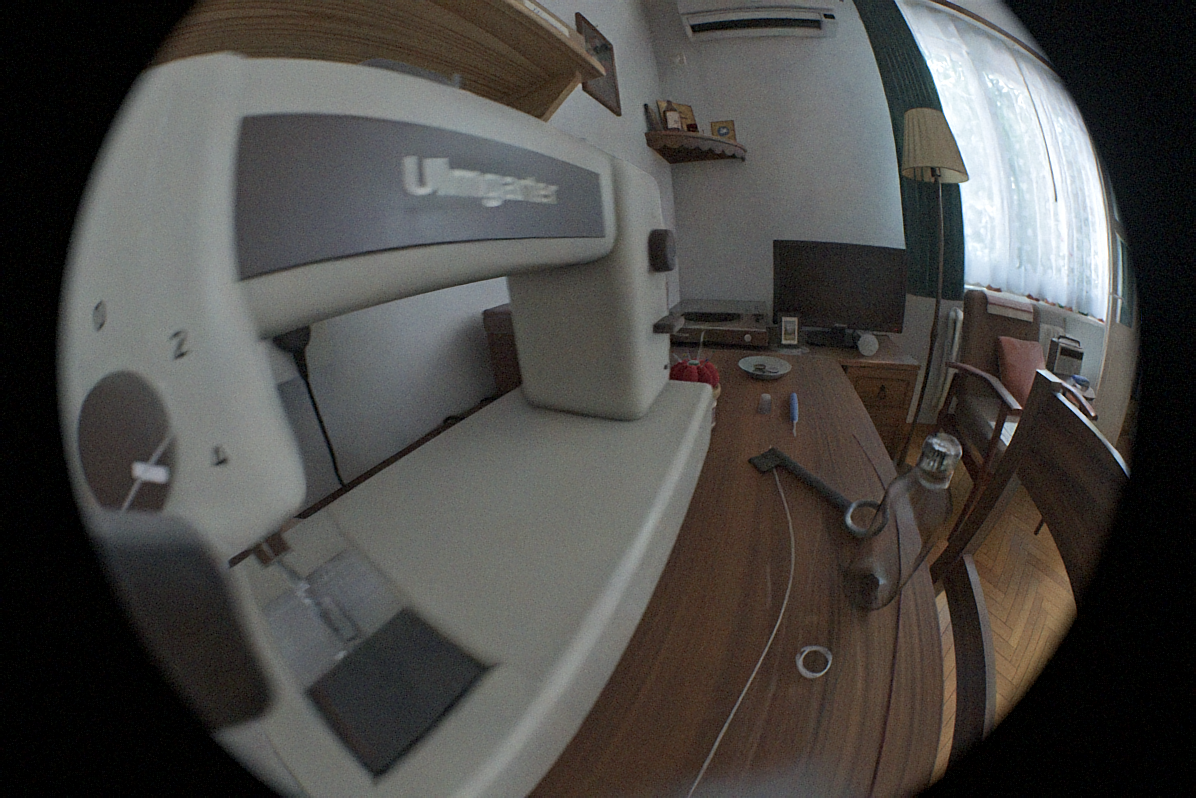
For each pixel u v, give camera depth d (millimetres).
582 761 71
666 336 282
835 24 680
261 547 56
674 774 59
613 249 206
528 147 119
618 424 242
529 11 228
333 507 152
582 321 232
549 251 146
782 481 258
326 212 55
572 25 606
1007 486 127
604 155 184
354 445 321
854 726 50
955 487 805
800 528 202
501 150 105
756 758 57
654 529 147
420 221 81
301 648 59
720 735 77
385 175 68
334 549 121
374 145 62
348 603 91
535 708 63
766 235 1397
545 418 260
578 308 230
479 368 514
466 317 481
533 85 413
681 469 191
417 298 398
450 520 152
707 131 1333
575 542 138
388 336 363
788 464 267
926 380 875
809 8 686
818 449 290
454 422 430
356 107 53
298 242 51
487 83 378
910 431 957
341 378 307
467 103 88
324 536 128
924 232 827
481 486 181
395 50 225
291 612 74
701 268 1600
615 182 191
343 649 65
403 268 82
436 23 202
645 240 221
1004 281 675
